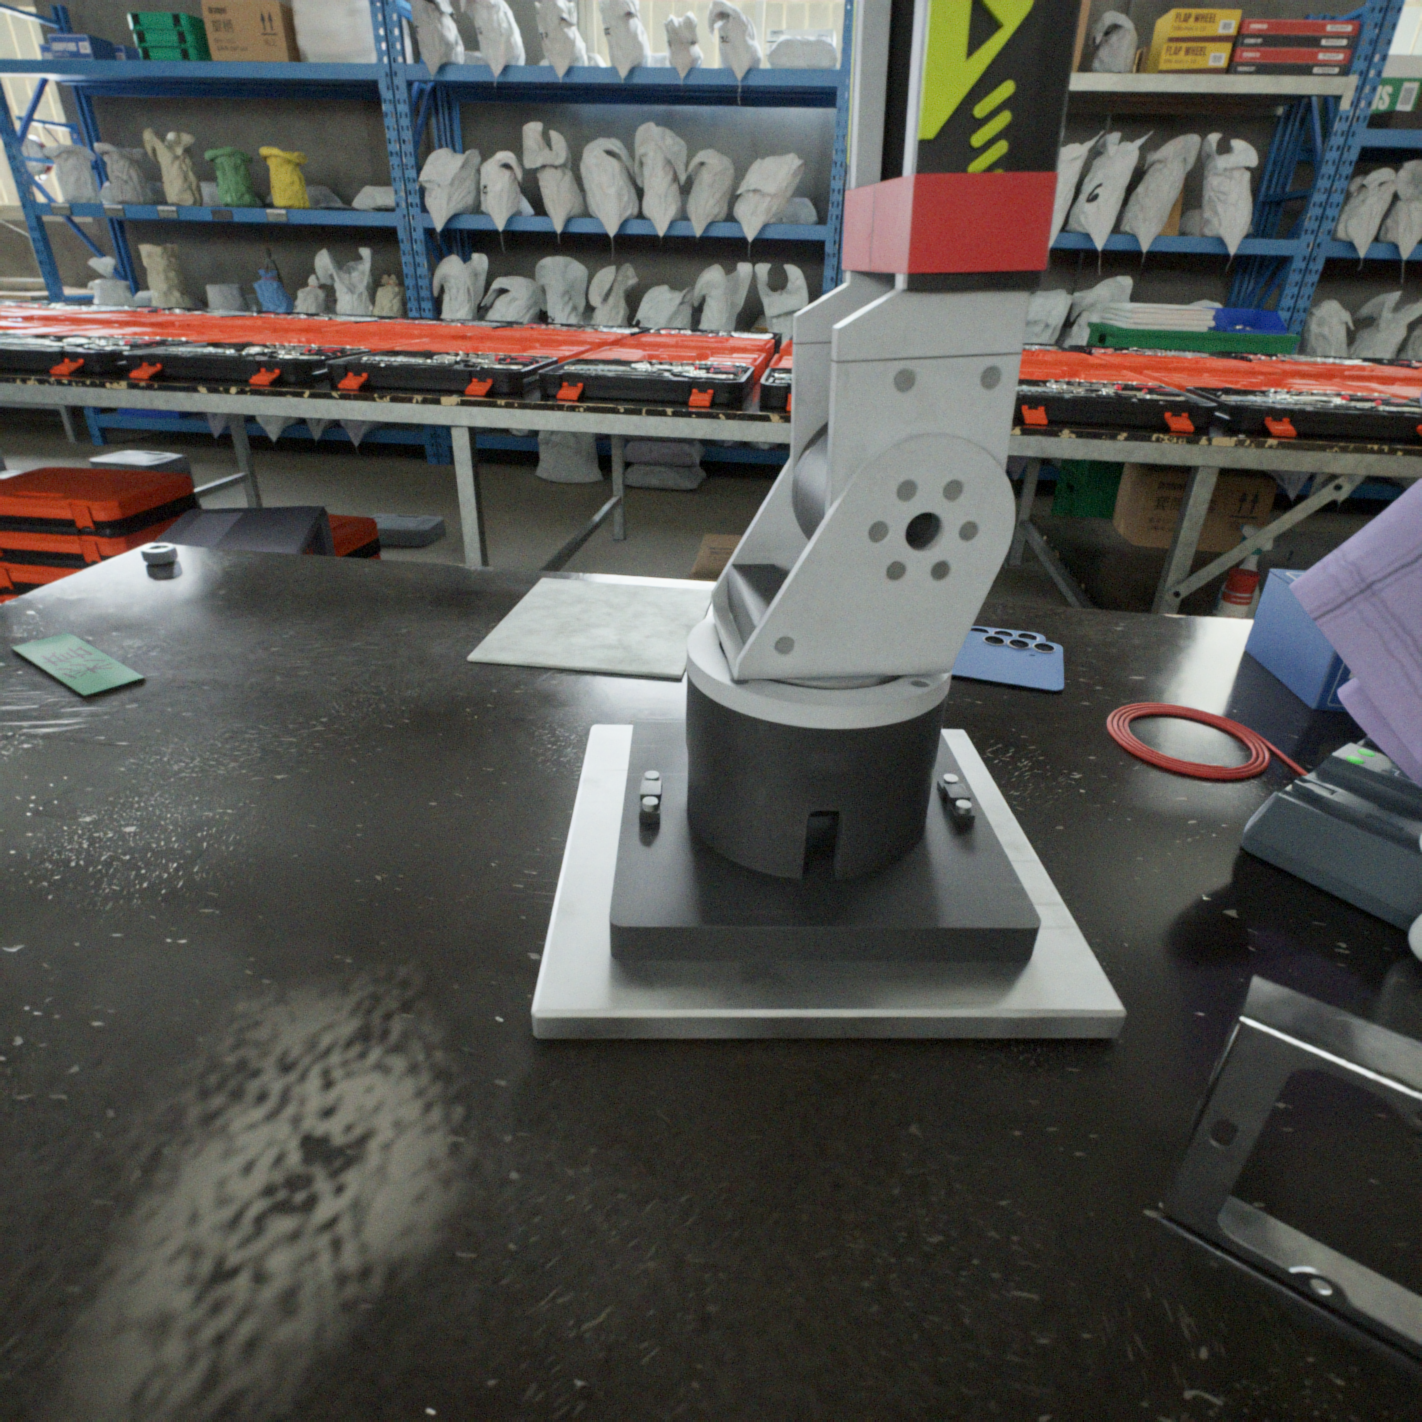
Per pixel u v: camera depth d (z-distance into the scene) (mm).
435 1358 193
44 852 348
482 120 4475
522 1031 274
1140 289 4457
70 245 5023
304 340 2363
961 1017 269
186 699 467
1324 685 488
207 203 4539
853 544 257
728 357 2266
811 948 283
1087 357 2598
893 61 254
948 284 228
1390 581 338
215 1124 242
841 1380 191
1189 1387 192
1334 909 339
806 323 280
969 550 262
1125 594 2492
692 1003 269
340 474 4378
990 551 264
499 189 3944
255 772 404
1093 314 3917
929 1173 235
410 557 3234
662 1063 265
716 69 3681
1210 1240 221
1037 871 332
